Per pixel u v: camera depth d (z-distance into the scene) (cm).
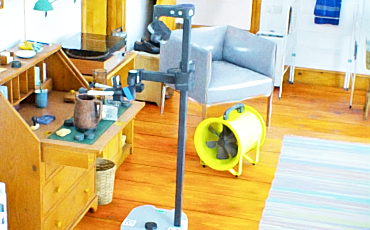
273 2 703.0
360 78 703.3
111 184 455.0
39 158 354.6
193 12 360.0
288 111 639.2
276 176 508.4
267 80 583.6
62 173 387.7
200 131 505.1
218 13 859.3
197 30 607.2
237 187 489.5
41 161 357.3
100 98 394.6
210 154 512.9
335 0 677.8
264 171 516.0
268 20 709.9
